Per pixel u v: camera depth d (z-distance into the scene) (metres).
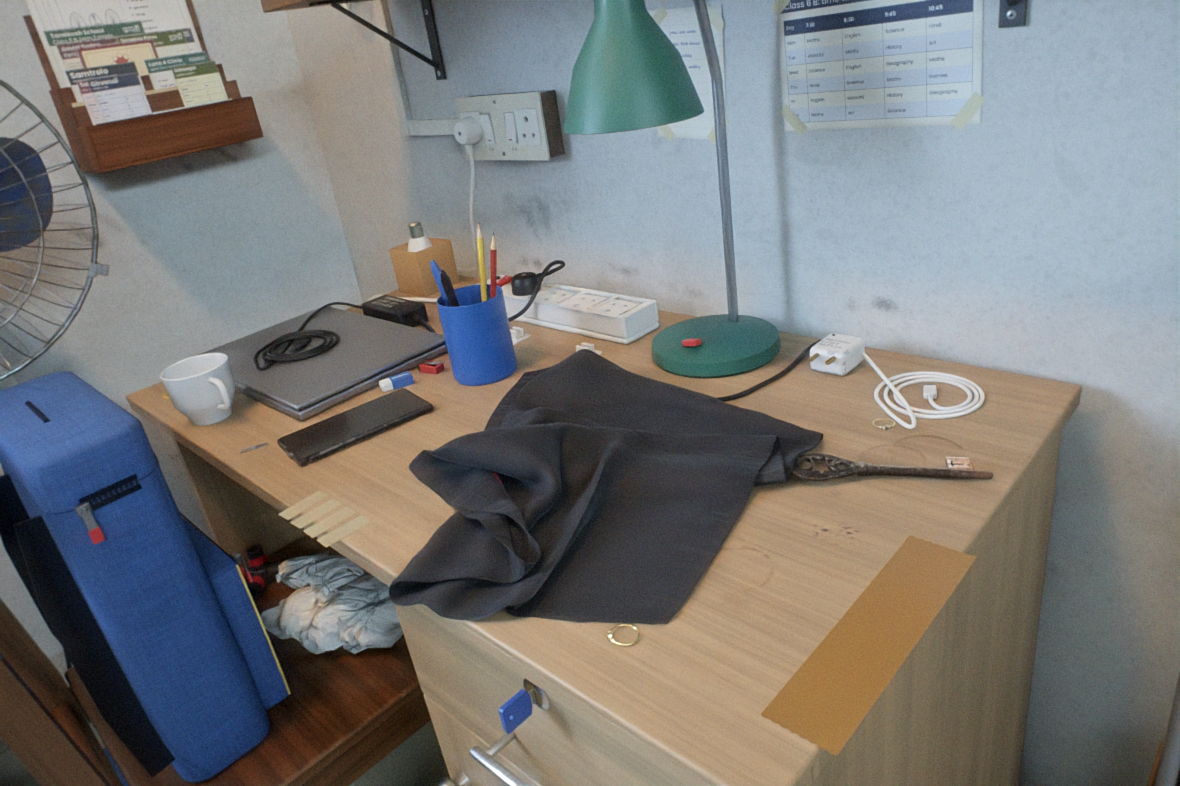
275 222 1.544
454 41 1.188
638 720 0.462
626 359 0.946
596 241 1.148
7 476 0.817
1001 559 0.680
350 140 1.498
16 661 0.946
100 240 1.328
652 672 0.494
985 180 0.752
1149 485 0.756
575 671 0.504
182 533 0.765
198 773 0.819
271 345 1.092
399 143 1.391
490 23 1.122
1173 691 0.819
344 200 1.602
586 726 0.530
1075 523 0.822
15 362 1.270
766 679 0.476
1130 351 0.723
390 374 0.984
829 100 0.825
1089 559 0.826
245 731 0.846
